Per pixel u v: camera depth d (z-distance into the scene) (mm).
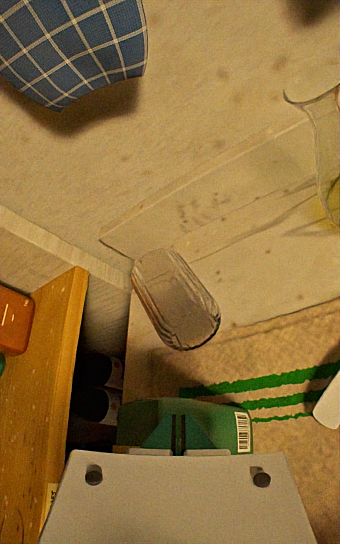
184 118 298
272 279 300
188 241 407
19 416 404
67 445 640
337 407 194
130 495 89
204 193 349
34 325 481
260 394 256
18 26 167
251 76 253
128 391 366
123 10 163
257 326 287
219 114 292
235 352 291
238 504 85
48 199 400
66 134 312
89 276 492
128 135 316
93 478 93
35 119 293
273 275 301
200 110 289
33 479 323
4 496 352
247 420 239
